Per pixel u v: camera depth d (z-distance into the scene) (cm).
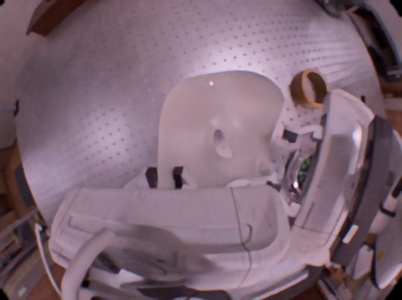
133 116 35.7
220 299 39.8
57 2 21.4
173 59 33.8
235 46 33.1
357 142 11.6
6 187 124.0
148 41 33.2
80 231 9.2
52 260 43.5
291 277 42.4
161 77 34.4
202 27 32.5
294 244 13.3
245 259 6.8
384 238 5.3
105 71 34.2
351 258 5.8
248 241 8.8
